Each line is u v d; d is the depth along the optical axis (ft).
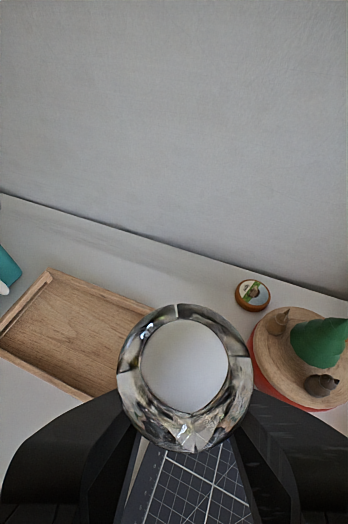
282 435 0.209
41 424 0.833
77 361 0.946
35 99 1.065
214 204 1.096
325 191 0.857
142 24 0.719
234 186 0.988
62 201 1.562
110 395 0.314
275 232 1.074
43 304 1.106
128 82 0.853
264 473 0.278
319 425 0.223
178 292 1.167
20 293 1.167
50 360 0.949
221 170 0.959
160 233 1.404
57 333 1.019
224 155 0.909
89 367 0.932
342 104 0.671
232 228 1.158
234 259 1.314
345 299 1.201
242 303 1.084
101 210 1.467
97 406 0.278
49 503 0.180
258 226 1.087
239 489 0.721
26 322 1.051
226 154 0.903
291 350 0.813
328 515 0.167
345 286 1.140
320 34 0.595
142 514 0.690
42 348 0.979
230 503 0.703
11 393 0.894
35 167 1.415
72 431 0.221
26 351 0.971
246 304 1.073
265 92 0.718
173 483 0.729
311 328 0.713
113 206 1.393
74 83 0.937
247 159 0.885
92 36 0.795
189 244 1.373
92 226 1.463
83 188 1.382
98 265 1.273
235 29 0.647
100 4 0.726
